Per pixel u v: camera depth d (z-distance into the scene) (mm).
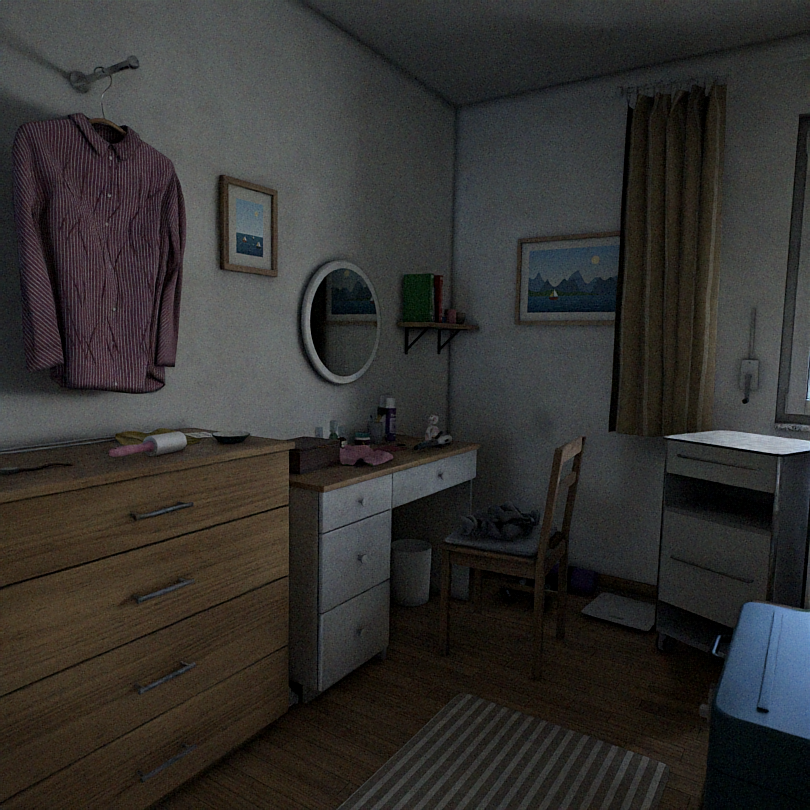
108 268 1750
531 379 3376
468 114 3462
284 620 1921
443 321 3252
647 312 2797
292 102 2448
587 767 1834
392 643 2578
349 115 2738
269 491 1828
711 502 2543
